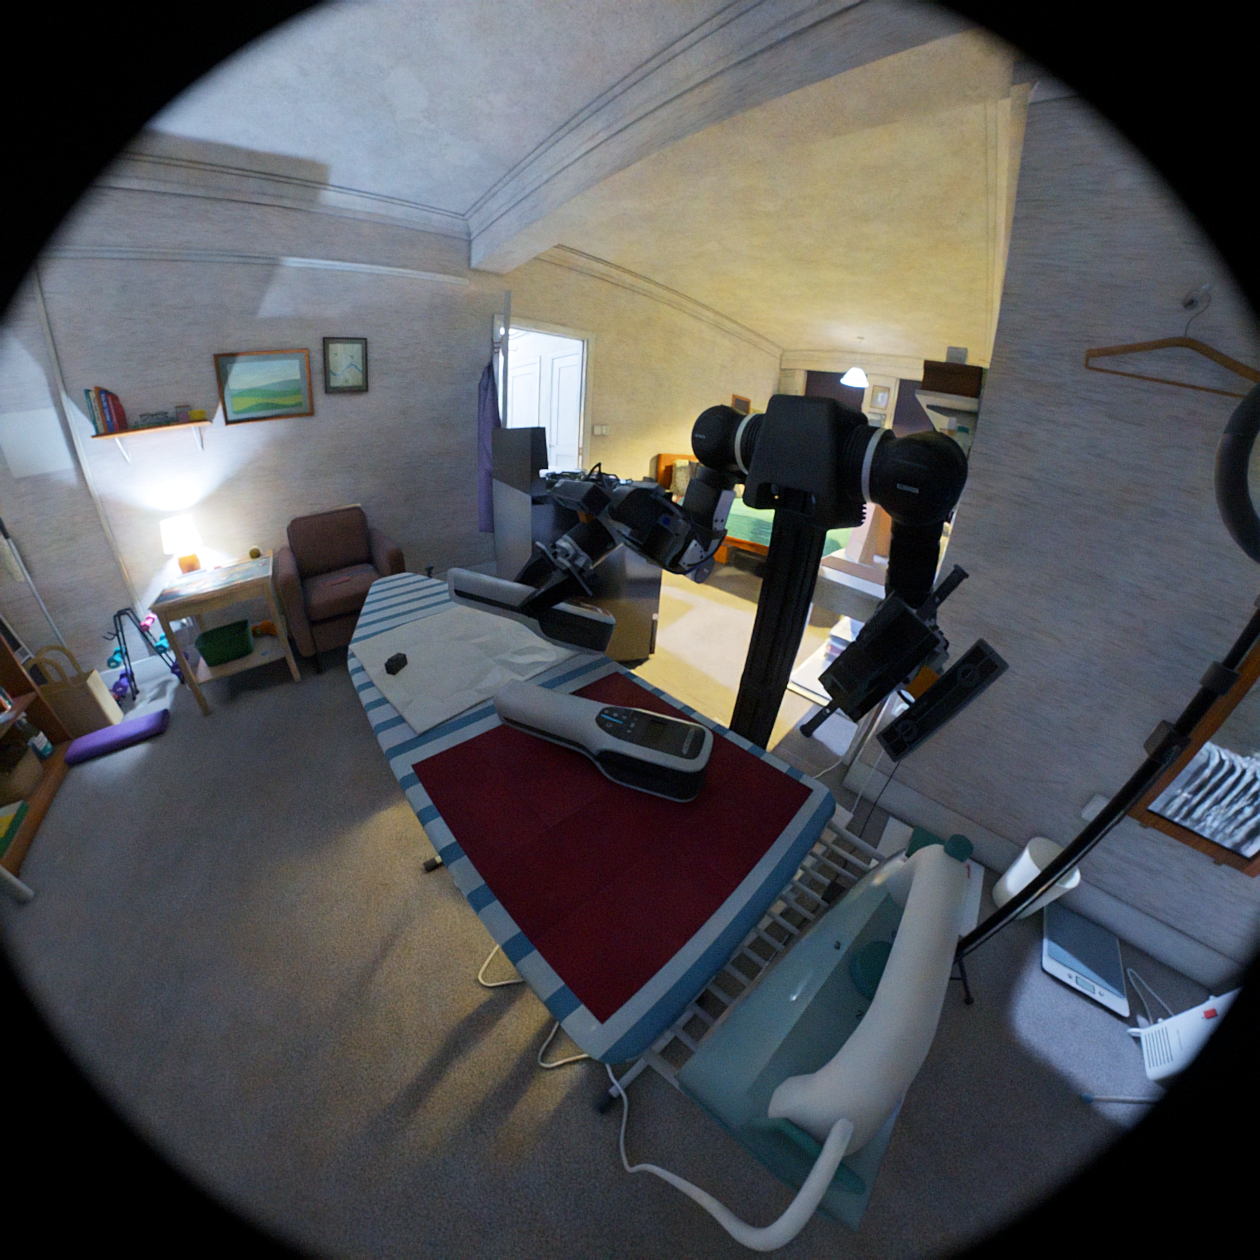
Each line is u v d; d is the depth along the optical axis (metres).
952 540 0.965
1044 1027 0.570
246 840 0.961
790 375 4.946
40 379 0.796
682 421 4.075
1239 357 0.340
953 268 1.668
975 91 0.469
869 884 0.236
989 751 1.011
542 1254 0.320
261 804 1.098
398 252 1.695
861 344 3.731
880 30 0.435
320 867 0.958
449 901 0.960
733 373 4.339
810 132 0.774
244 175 0.972
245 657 1.611
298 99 0.707
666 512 0.614
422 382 2.205
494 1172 0.425
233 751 1.277
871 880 0.241
